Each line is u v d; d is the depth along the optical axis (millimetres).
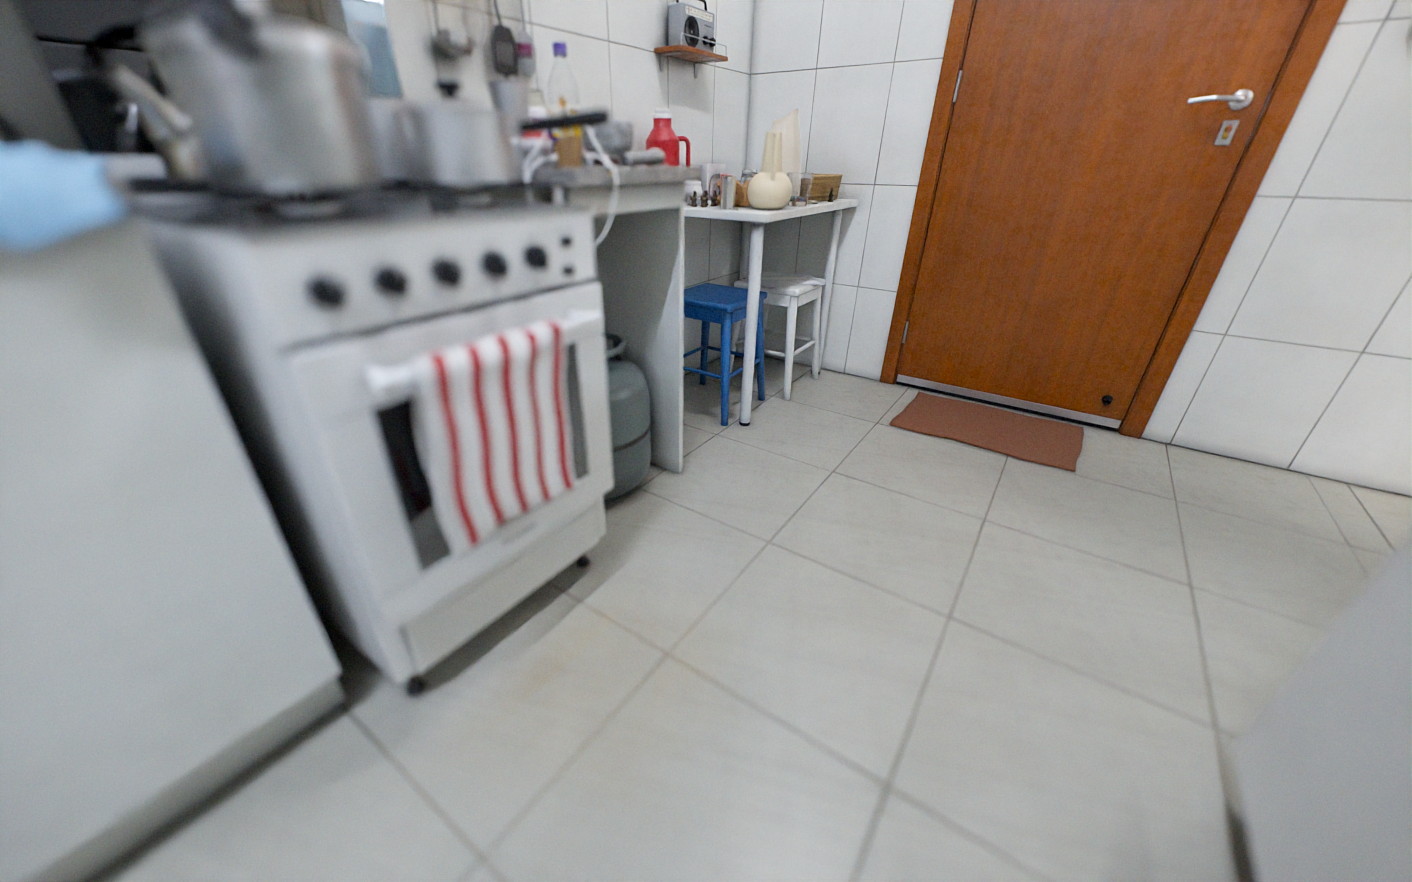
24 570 573
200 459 670
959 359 2215
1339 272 1534
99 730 665
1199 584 1286
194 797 834
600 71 1632
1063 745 930
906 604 1223
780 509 1551
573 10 1499
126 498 623
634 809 836
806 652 1103
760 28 2168
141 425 616
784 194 1693
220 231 587
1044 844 796
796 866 770
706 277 2423
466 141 800
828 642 1126
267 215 723
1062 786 870
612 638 1133
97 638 638
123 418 602
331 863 771
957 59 1836
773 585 1275
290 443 737
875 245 2233
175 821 818
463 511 795
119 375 590
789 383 2225
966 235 2031
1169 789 866
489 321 821
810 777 880
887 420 2081
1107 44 1626
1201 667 1075
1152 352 1846
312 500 785
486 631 1148
